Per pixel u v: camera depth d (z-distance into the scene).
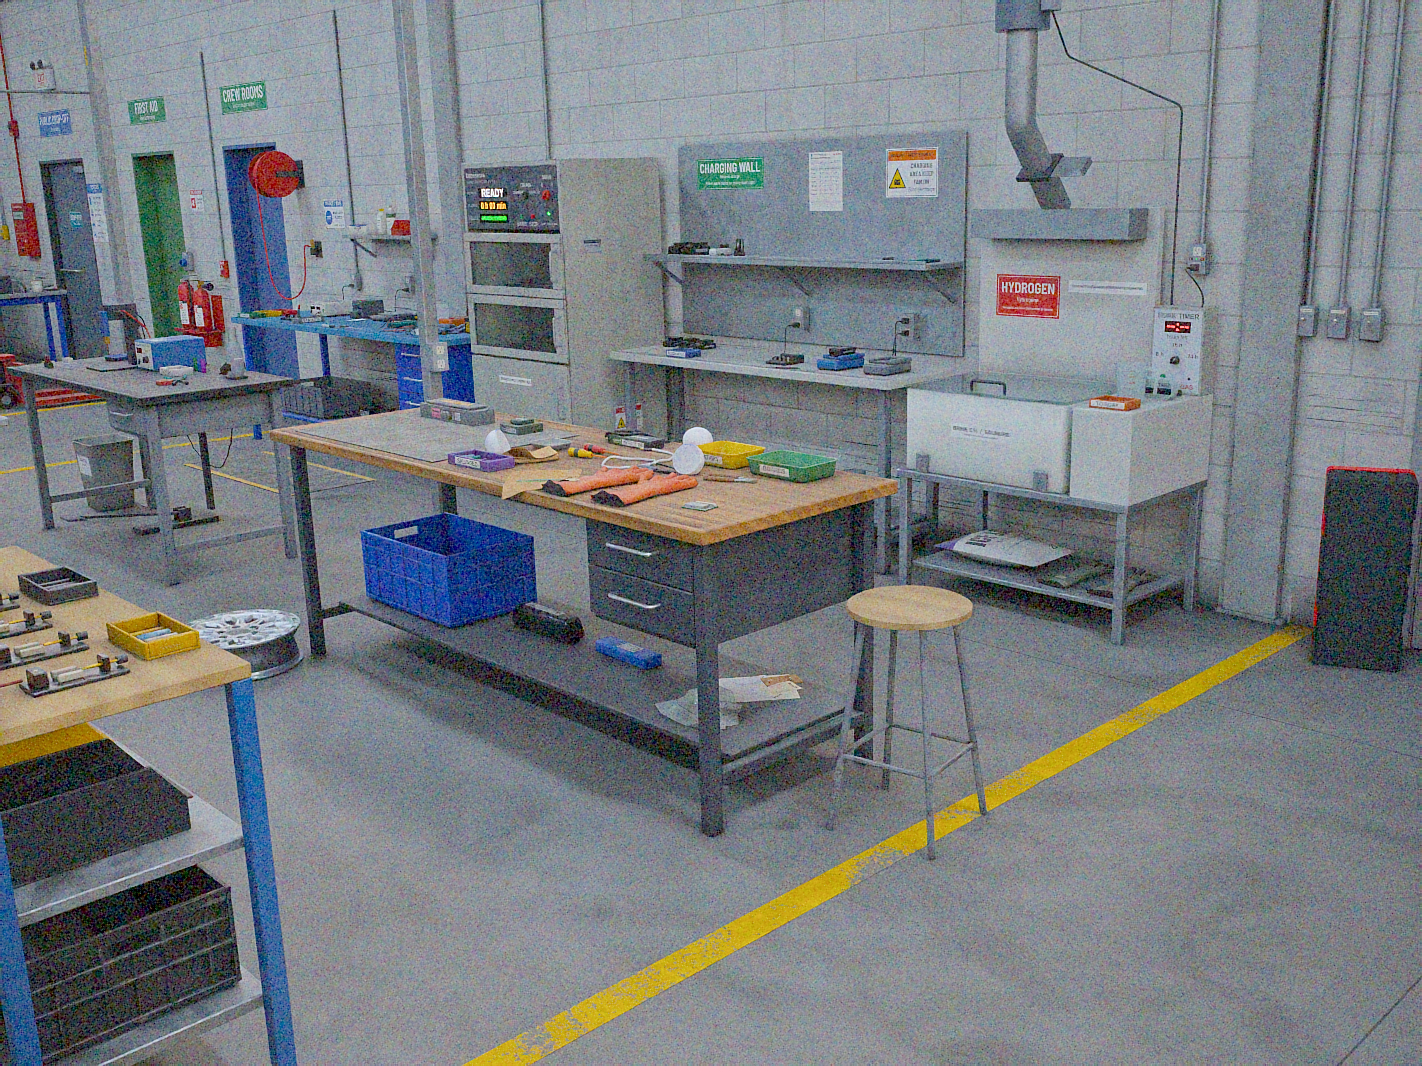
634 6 7.513
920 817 3.930
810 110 6.759
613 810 4.029
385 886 3.628
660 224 7.609
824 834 3.845
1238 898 3.448
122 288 7.808
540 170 7.196
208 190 11.681
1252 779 4.112
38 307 15.269
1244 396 5.391
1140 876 3.569
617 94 7.748
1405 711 4.585
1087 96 5.681
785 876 3.621
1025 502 6.289
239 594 6.298
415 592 5.208
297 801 4.148
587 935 3.365
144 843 2.640
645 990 3.127
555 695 4.946
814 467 4.085
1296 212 5.110
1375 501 4.824
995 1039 2.917
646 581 3.837
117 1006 2.616
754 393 7.418
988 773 4.204
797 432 7.242
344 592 6.283
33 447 7.527
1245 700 4.718
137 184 12.742
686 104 7.369
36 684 2.436
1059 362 5.904
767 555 3.880
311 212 10.491
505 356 7.779
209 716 4.841
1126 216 5.389
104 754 2.767
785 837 3.834
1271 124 5.114
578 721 4.701
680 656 4.716
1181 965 3.167
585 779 4.243
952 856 3.701
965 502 6.535
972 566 5.905
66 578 3.154
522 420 4.987
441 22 8.736
